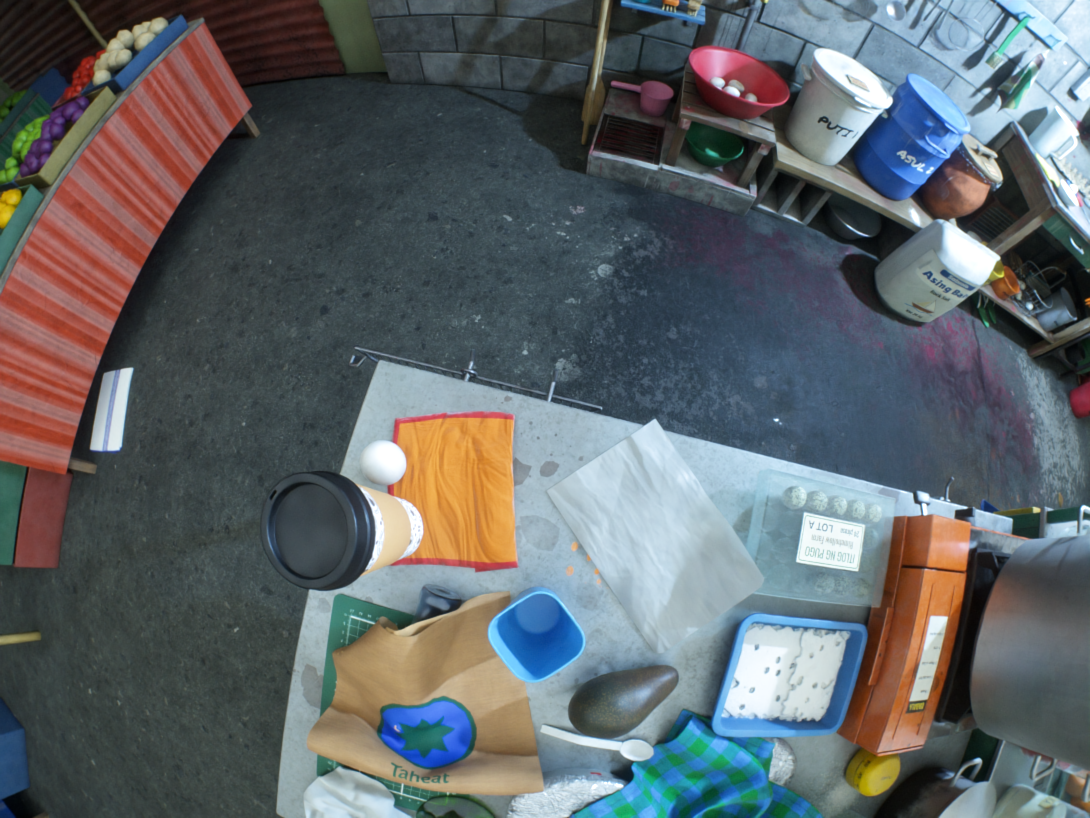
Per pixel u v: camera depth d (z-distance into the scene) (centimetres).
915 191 122.3
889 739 26.6
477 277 138.5
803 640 36.6
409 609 38.7
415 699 32.2
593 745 34.4
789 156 121.1
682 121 117.2
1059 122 57.8
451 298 136.3
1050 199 69.0
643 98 141.8
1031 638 19.4
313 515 26.5
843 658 36.2
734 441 125.0
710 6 104.4
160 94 95.1
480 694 36.0
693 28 115.4
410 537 36.2
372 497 30.9
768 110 117.2
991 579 31.5
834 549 36.3
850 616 38.3
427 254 140.9
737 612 38.9
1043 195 72.8
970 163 89.5
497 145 155.7
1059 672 14.7
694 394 128.8
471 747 33.7
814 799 31.7
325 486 26.3
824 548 36.4
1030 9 39.5
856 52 96.9
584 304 136.2
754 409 127.8
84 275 94.2
